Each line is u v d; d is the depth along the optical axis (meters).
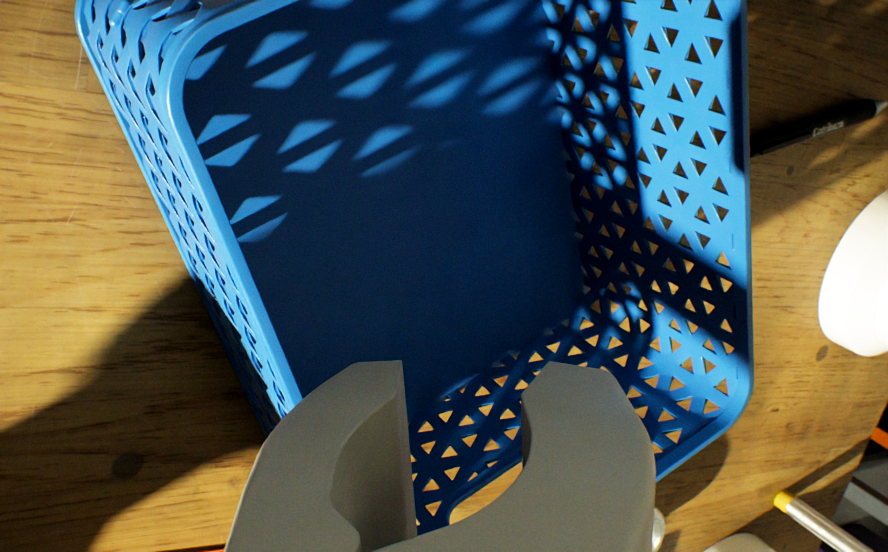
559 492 0.174
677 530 0.692
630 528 0.165
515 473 0.561
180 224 0.351
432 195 0.432
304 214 0.399
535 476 0.179
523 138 0.447
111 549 0.426
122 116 0.340
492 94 0.426
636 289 0.476
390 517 0.223
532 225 0.474
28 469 0.387
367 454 0.207
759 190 0.574
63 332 0.370
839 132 0.593
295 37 0.363
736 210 0.385
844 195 0.626
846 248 0.642
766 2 0.507
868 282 0.636
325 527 0.170
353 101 0.389
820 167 0.598
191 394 0.414
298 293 0.414
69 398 0.383
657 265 0.451
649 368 0.479
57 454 0.391
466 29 0.404
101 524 0.417
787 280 0.632
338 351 0.440
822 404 0.731
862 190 0.635
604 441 0.190
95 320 0.375
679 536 0.697
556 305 0.509
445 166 0.429
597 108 0.426
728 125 0.366
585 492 0.174
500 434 0.465
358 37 0.378
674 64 0.373
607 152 0.437
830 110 0.578
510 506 0.172
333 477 0.183
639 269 0.544
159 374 0.401
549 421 0.199
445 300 0.463
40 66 0.325
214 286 0.340
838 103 0.580
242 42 0.353
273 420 0.394
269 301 0.408
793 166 0.582
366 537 0.211
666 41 0.370
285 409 0.330
